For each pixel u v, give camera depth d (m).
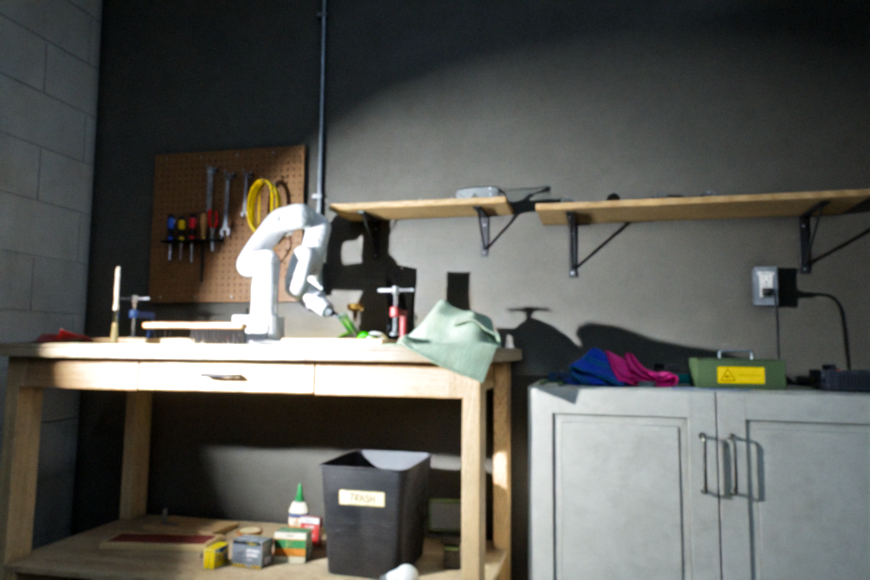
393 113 2.394
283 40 2.528
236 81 2.561
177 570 1.844
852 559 1.473
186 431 2.475
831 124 2.045
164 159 2.577
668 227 2.130
